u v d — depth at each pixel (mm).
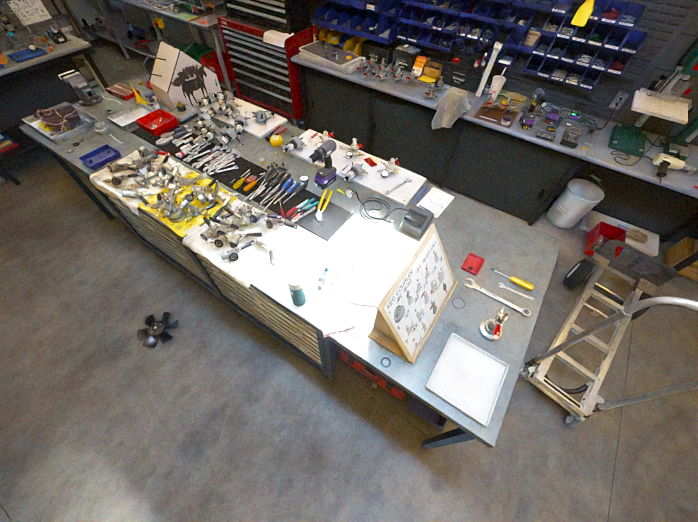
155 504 1630
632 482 1729
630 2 1978
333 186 1774
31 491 1652
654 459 1796
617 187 2703
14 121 3223
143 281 2435
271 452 1778
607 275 2561
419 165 3193
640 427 1894
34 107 3298
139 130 2058
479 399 1109
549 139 2257
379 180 1785
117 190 1712
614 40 2095
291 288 1188
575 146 2192
